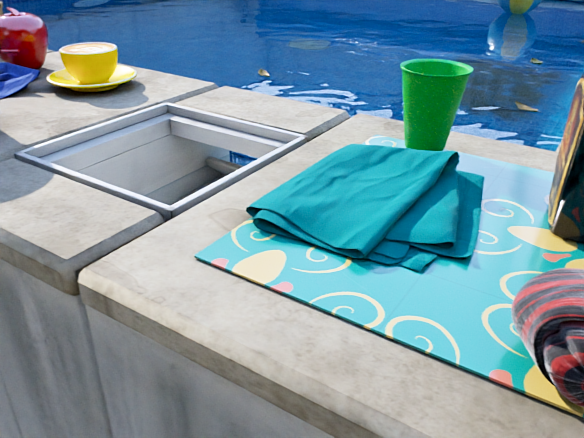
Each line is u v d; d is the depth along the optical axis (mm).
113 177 785
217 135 805
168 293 428
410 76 633
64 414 650
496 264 465
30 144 705
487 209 554
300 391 350
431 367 361
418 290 430
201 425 477
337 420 339
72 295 485
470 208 548
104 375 545
